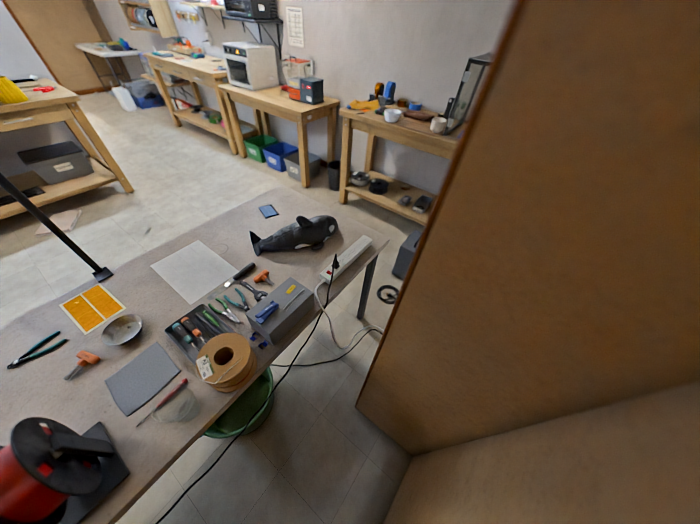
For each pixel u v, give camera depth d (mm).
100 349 741
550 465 405
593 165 231
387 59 2074
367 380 966
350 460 1179
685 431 265
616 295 280
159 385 681
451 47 1782
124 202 2481
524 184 272
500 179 284
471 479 601
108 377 688
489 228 325
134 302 857
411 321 553
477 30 1652
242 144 3150
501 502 461
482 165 287
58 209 2354
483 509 497
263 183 2865
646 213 228
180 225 2284
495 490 496
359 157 2814
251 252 1051
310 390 1380
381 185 2406
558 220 273
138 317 794
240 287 923
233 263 1003
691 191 204
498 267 349
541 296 335
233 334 700
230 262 1006
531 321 366
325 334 1615
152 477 554
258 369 725
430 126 1811
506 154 267
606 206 242
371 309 1764
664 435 281
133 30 3739
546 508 367
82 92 4724
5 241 2036
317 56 2430
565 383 394
